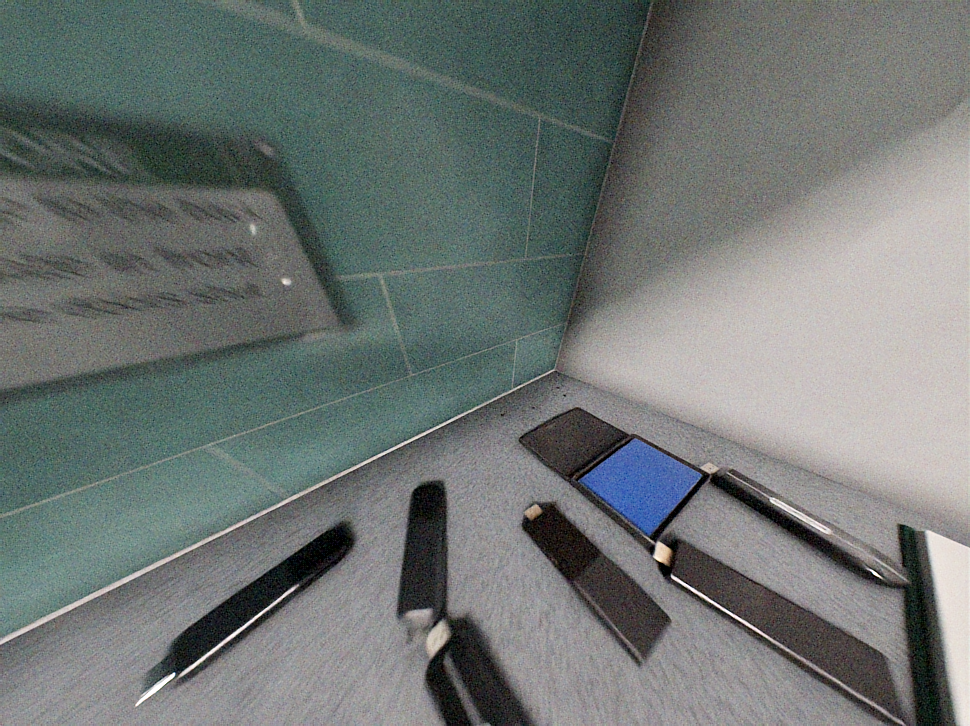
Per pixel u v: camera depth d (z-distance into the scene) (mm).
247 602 152
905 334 172
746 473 235
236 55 91
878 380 190
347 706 123
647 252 260
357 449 243
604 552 180
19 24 69
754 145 180
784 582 162
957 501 190
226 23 86
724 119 184
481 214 185
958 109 129
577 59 166
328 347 171
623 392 366
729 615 142
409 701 124
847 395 205
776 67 160
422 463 257
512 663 134
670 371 301
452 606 156
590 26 159
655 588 161
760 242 200
